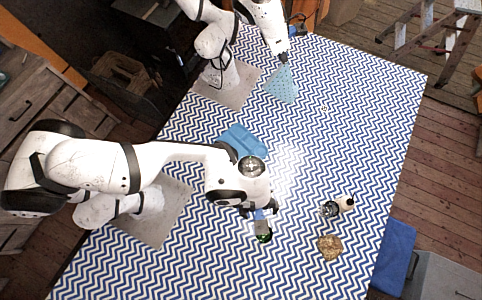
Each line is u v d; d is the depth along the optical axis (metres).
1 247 1.627
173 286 1.022
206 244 1.081
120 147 0.497
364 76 1.411
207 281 1.031
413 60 2.467
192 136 1.262
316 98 1.354
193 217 1.121
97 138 1.997
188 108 1.319
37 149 0.478
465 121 2.232
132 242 1.079
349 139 1.270
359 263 1.065
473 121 2.233
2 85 1.304
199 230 1.101
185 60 2.017
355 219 1.129
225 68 1.175
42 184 0.450
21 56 1.387
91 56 2.056
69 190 0.481
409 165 2.076
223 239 1.090
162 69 2.375
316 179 1.193
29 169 0.461
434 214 1.936
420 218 1.923
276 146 1.250
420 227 1.900
